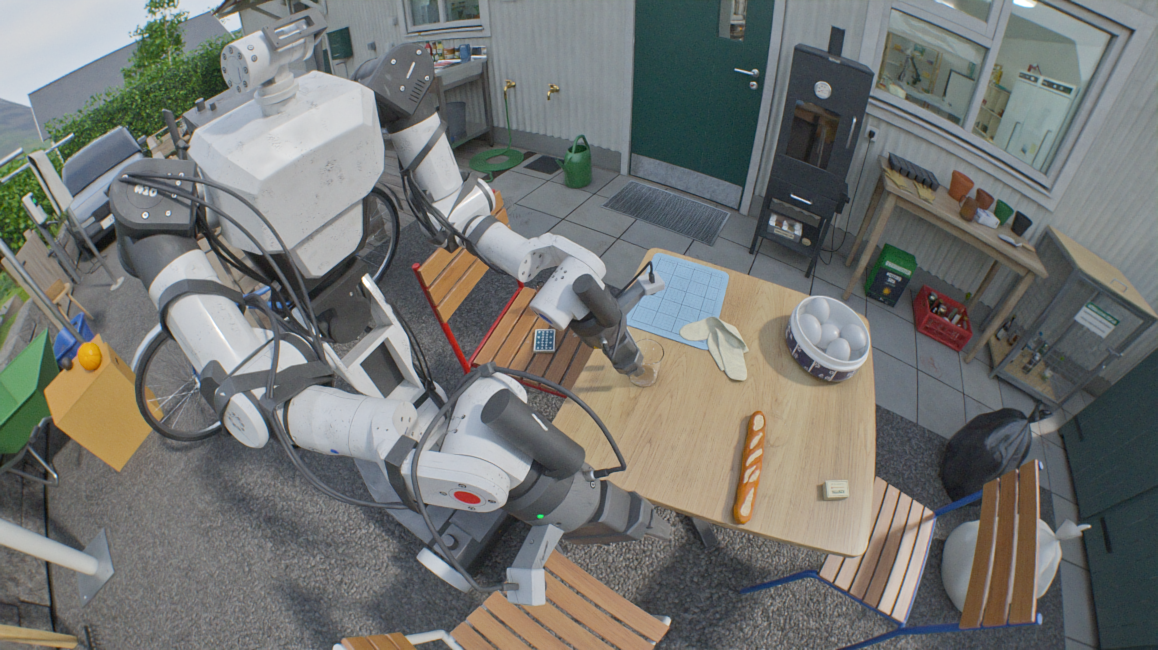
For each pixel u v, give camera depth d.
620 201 2.773
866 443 0.683
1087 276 0.831
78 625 0.583
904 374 1.628
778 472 0.672
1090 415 0.890
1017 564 0.356
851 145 1.545
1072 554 0.662
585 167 2.824
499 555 1.221
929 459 1.269
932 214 1.410
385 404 0.353
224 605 0.911
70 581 0.699
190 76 5.091
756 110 2.147
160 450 1.358
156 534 1.036
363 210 0.569
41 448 1.110
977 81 1.129
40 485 0.946
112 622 0.667
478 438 0.321
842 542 0.545
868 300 2.032
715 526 1.255
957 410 1.413
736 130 2.319
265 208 0.380
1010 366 1.455
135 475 1.219
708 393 0.816
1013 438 0.838
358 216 0.553
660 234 2.488
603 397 0.823
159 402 1.576
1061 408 1.222
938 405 1.459
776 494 0.641
